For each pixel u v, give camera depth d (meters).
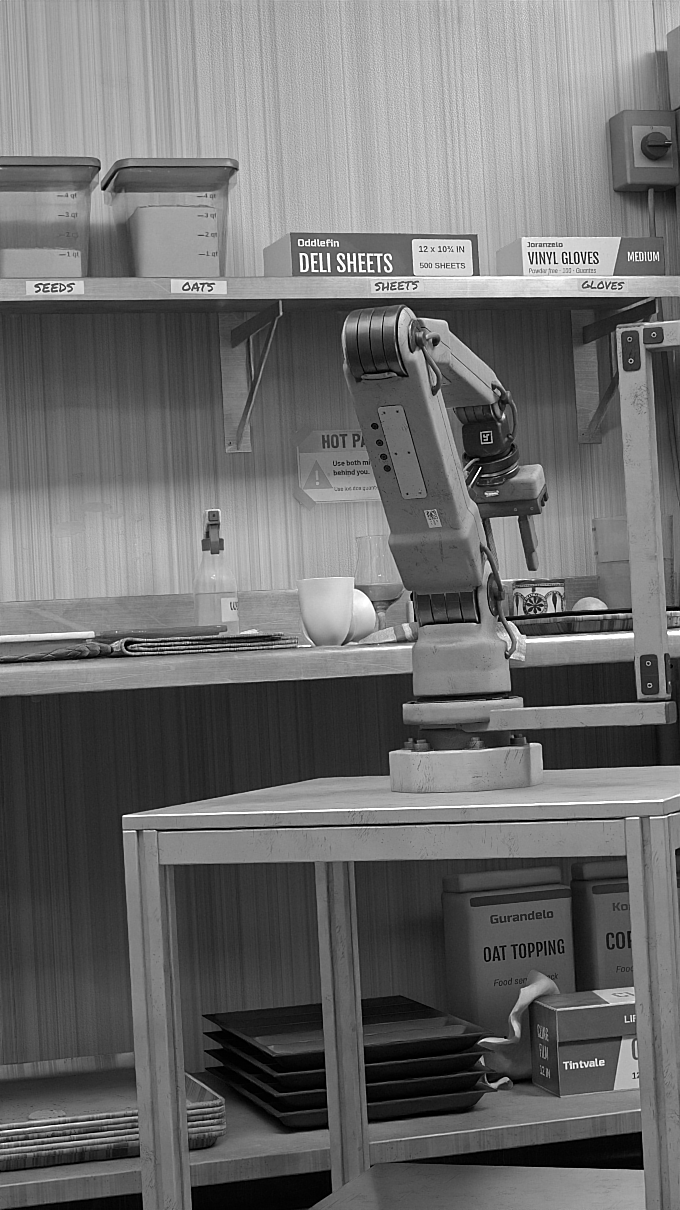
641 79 3.962
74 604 3.596
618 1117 3.136
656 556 2.493
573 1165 3.829
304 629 3.239
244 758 3.710
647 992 2.241
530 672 3.859
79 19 3.676
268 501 3.738
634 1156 3.863
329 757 3.751
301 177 3.775
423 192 3.836
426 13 3.850
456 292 3.505
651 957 2.247
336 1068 2.945
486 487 2.773
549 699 3.868
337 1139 2.943
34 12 3.655
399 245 3.535
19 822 3.600
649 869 2.248
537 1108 3.192
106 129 3.683
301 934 3.726
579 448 3.901
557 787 2.523
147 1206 2.433
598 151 3.933
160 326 3.696
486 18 3.882
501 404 2.730
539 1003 3.334
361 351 2.400
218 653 2.970
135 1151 3.012
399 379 2.415
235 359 3.727
